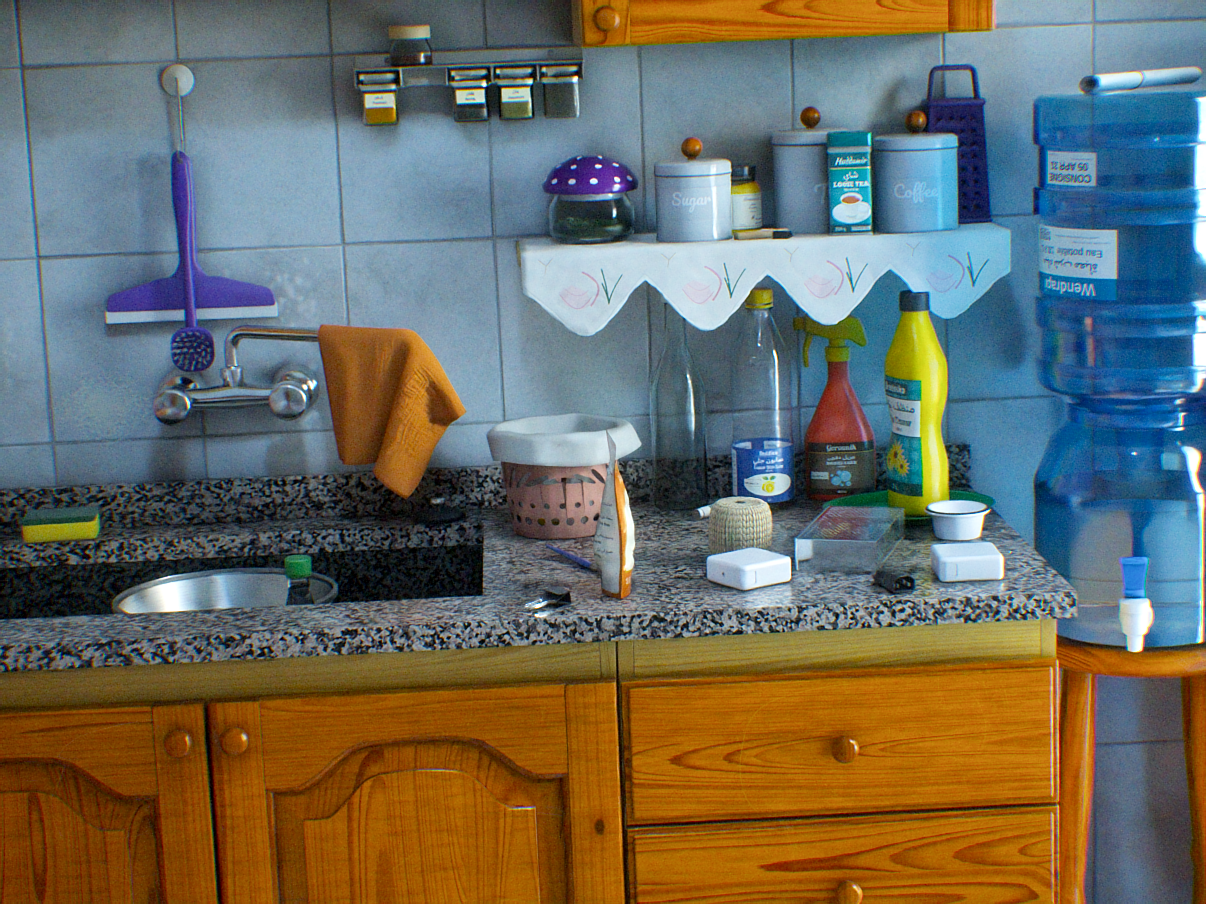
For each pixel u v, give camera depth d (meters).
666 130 3.176
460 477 3.226
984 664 2.713
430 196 3.177
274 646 2.643
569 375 3.230
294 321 3.199
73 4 3.110
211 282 3.154
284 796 2.709
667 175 3.042
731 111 3.175
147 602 3.063
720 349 3.233
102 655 2.635
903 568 2.815
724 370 3.239
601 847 2.726
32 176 3.148
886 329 3.239
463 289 3.202
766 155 3.188
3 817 2.688
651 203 3.193
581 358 3.227
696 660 2.714
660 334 3.225
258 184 3.164
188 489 3.212
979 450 3.276
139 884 2.716
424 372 3.052
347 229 3.180
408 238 3.186
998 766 2.731
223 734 2.656
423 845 2.717
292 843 2.717
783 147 3.096
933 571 2.794
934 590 2.706
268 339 3.120
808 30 2.869
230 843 2.705
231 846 2.705
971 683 2.711
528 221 3.189
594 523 3.047
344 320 3.202
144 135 3.145
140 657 2.638
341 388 3.089
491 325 3.213
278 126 3.151
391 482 3.064
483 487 3.230
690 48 3.157
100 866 2.704
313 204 3.172
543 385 3.231
